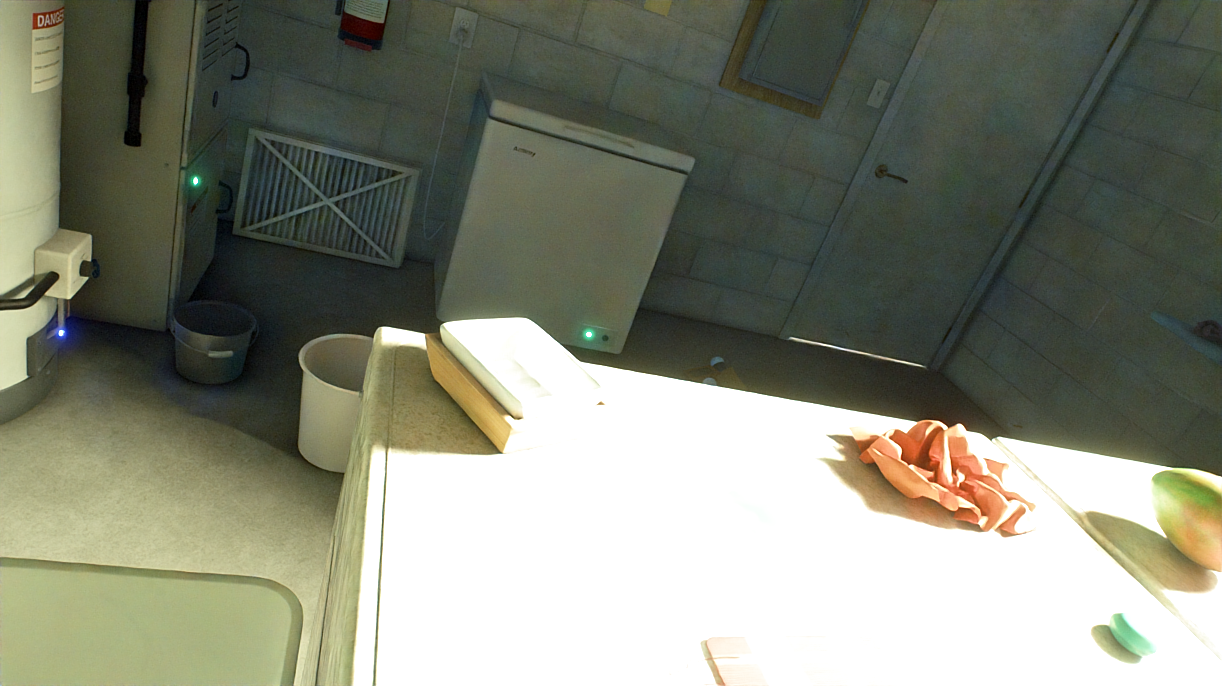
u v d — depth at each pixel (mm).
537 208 2561
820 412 778
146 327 2148
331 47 2715
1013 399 3676
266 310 2449
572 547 476
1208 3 3105
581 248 2668
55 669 492
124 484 1635
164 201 1994
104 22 1768
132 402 1868
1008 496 696
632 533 507
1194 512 720
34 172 1505
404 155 2959
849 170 3421
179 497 1655
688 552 509
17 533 1442
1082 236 3480
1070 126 3551
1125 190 3318
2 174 1432
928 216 3643
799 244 3554
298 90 2760
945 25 3189
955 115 3408
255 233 2853
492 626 401
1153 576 698
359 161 2883
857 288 3759
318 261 2876
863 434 736
